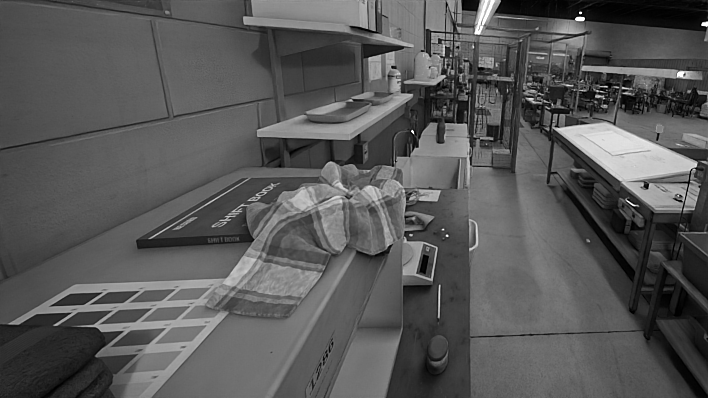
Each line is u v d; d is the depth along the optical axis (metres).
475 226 2.168
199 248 0.364
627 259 1.972
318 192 0.441
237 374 0.228
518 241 2.379
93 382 0.191
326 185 0.454
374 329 0.736
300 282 0.318
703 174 1.450
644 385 1.349
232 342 0.252
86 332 0.191
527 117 8.001
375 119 0.853
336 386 0.605
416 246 1.037
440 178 2.235
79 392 0.179
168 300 0.288
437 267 1.003
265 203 0.455
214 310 0.280
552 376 1.361
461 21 17.923
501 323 1.620
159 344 0.246
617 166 2.185
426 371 0.668
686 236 1.396
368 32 0.755
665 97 11.092
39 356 0.173
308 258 0.335
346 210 0.391
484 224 2.594
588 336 1.577
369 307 0.723
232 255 0.356
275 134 0.647
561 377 1.359
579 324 1.647
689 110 11.460
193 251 0.358
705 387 1.231
